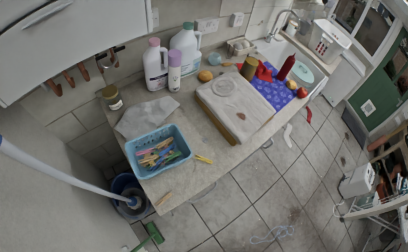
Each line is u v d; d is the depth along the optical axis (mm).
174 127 636
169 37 749
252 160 1542
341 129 1663
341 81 1509
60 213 489
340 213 1121
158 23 618
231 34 951
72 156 941
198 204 1368
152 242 1213
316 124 1717
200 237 1224
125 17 293
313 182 1366
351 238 901
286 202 1303
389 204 421
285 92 810
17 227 253
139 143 628
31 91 548
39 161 260
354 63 1186
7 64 210
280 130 1692
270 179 1432
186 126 717
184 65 776
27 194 369
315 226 1125
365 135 1574
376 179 1179
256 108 679
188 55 732
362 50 1215
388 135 1066
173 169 630
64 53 279
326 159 1475
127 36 333
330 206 1195
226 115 662
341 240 942
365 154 1423
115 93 683
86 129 943
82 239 512
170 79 732
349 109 1845
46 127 739
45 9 189
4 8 136
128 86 832
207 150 663
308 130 1679
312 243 1037
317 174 1405
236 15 781
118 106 738
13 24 184
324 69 964
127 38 337
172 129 650
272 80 852
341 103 1901
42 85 521
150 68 677
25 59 232
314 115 1784
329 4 516
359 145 1509
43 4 186
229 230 1238
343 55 1287
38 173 490
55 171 308
